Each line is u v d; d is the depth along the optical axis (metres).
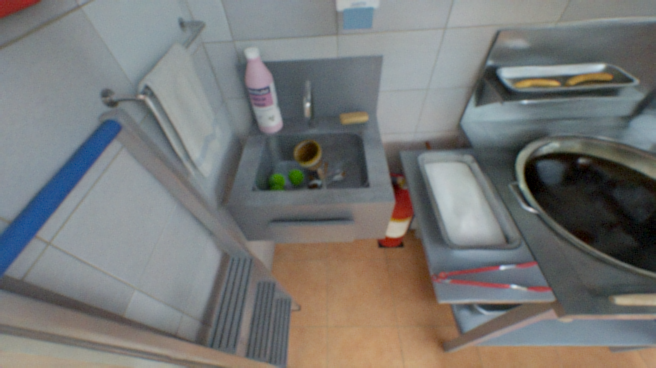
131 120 0.414
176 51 0.499
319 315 1.276
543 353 1.125
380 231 0.775
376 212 0.695
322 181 0.882
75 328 0.306
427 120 0.934
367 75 0.791
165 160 0.480
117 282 0.428
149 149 0.445
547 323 0.999
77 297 0.361
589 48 0.723
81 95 0.376
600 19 0.682
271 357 0.974
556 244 0.610
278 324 1.048
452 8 0.663
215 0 0.653
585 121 0.888
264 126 0.843
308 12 0.672
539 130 0.872
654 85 0.807
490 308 1.043
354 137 0.863
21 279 0.300
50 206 0.300
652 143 0.803
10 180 0.291
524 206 0.666
